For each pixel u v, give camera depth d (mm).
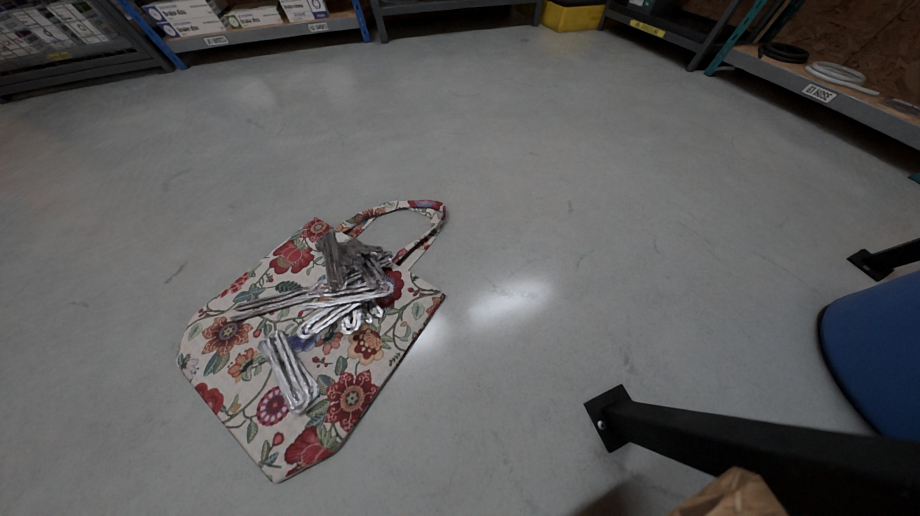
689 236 507
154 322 400
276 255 458
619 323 402
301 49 1181
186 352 358
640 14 1135
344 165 642
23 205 564
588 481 290
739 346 379
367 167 637
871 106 656
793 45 899
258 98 874
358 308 373
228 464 297
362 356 357
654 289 437
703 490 150
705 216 540
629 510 274
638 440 261
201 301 422
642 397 341
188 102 866
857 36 756
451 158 659
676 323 401
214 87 938
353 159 657
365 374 343
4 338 379
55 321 398
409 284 416
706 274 455
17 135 761
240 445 308
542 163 647
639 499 280
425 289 411
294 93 894
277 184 600
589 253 482
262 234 509
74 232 513
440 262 470
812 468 115
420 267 463
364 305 399
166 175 624
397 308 399
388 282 390
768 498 136
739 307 417
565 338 388
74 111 849
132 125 778
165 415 325
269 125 763
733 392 342
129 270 458
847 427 314
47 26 841
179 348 364
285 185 598
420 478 292
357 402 325
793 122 795
